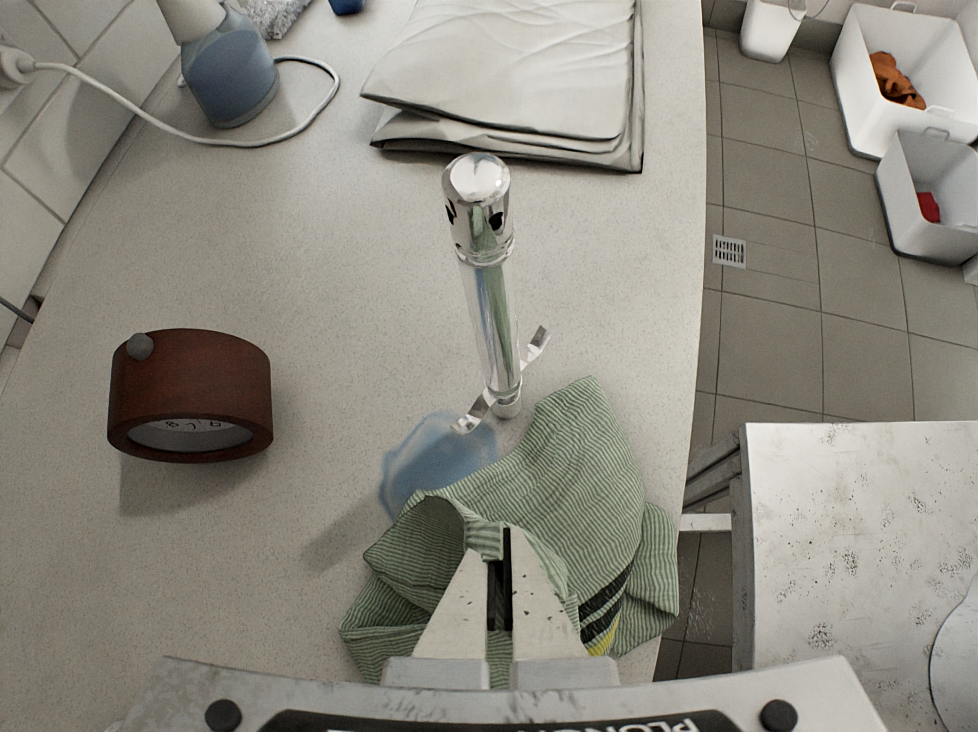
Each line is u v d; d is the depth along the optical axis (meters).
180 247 0.452
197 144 0.505
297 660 0.316
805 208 1.480
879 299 1.348
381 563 0.306
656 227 0.417
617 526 0.310
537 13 0.507
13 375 0.419
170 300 0.430
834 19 1.616
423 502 0.285
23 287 0.444
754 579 0.382
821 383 1.274
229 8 0.449
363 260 0.427
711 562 1.141
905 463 0.400
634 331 0.385
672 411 0.361
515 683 0.094
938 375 1.246
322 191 0.459
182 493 0.364
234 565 0.342
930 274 1.364
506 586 0.125
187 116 0.527
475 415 0.325
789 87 1.689
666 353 0.377
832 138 1.585
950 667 0.319
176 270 0.442
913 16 1.470
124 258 0.456
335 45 0.546
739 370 1.307
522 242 0.421
